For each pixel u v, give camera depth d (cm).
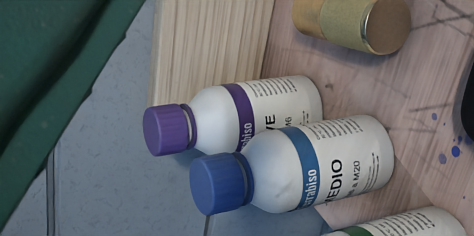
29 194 44.6
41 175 44.2
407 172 33.9
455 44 29.9
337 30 32.7
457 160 30.7
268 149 31.8
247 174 31.4
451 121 30.7
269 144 32.0
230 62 44.0
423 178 32.9
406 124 33.5
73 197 46.6
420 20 31.7
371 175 33.8
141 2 5.7
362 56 35.9
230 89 37.8
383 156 34.0
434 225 30.2
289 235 61.3
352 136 33.6
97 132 44.5
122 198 48.8
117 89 43.4
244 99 37.5
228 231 56.8
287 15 42.1
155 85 42.4
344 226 39.6
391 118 34.5
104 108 43.7
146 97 44.9
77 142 44.2
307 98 39.2
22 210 45.1
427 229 29.9
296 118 38.8
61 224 47.4
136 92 44.2
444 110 31.0
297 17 35.9
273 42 44.1
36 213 45.8
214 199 30.3
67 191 46.0
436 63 31.1
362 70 36.1
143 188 49.3
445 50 30.5
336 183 32.8
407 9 31.7
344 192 33.6
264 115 37.7
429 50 31.4
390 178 35.2
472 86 27.4
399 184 34.6
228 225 56.3
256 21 43.2
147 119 37.0
